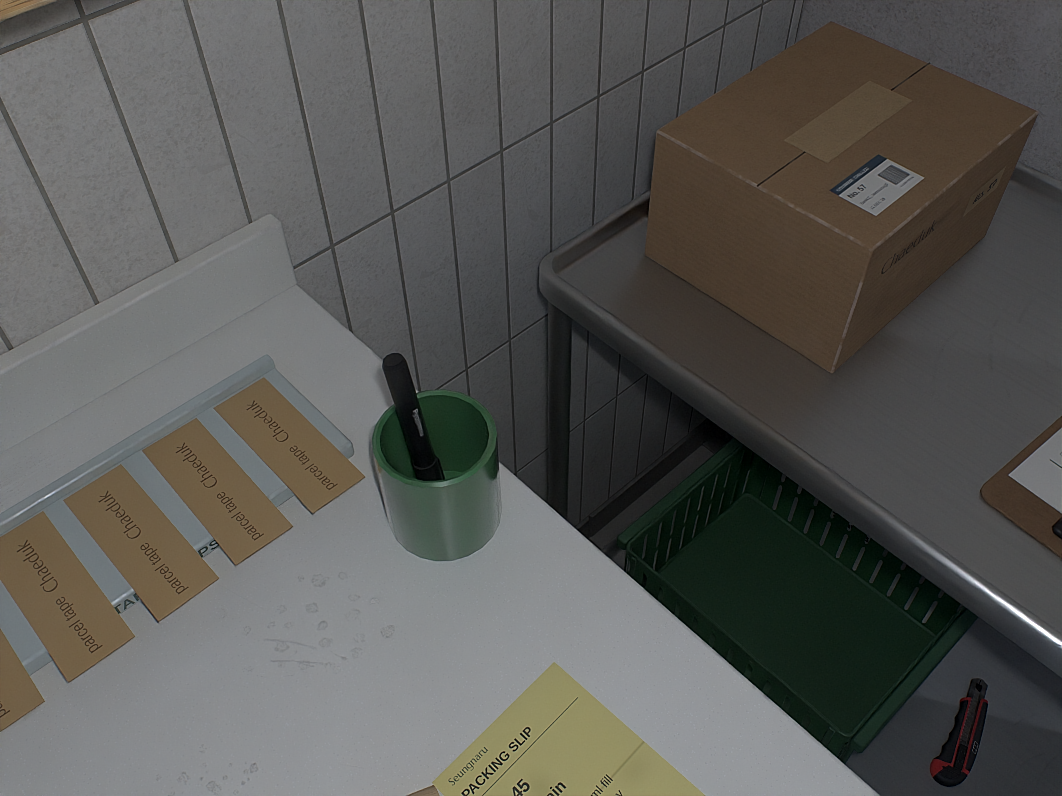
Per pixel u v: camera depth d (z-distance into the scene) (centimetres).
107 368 76.5
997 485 79.1
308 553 68.3
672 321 91.8
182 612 65.5
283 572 67.4
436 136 90.2
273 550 68.5
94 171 68.7
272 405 74.6
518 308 115.7
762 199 81.9
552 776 58.3
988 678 138.4
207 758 59.3
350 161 84.6
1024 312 92.0
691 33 108.7
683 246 92.6
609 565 67.4
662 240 94.4
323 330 82.2
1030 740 132.7
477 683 62.1
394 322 101.1
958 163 83.1
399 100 84.6
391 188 90.0
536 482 145.2
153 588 64.6
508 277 110.8
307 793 57.9
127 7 63.8
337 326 82.4
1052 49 102.3
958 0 107.0
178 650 63.8
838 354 85.4
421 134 88.7
